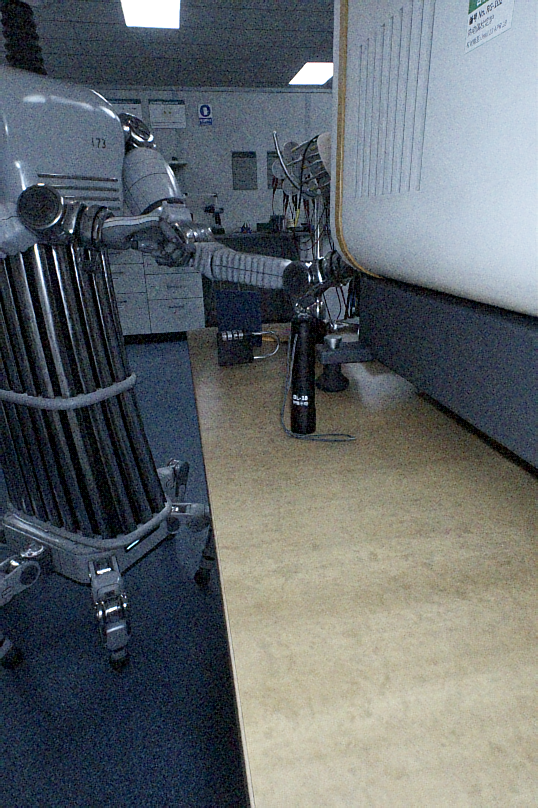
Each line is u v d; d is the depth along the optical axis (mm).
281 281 945
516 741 203
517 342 331
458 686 226
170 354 3849
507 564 302
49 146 892
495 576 292
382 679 230
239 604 276
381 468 418
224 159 4447
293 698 222
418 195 370
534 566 300
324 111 4462
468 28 296
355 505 366
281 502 372
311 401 478
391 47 400
